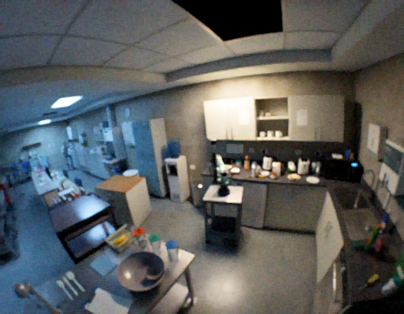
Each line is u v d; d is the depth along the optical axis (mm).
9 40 422
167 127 3507
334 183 1491
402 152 383
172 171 3378
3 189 2539
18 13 294
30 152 5534
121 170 4703
